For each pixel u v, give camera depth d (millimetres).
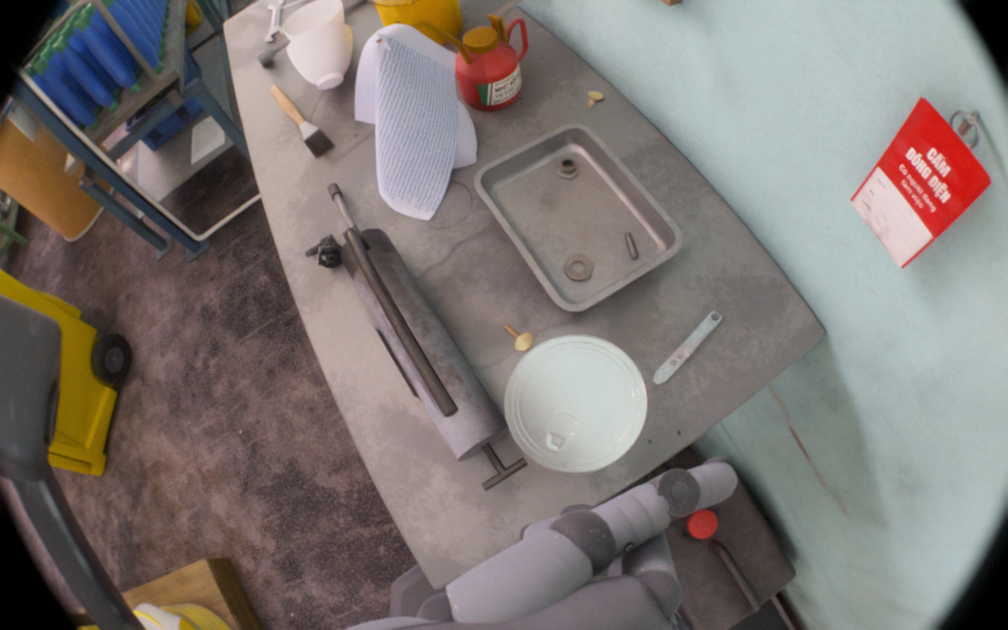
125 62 997
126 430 1382
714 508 817
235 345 1449
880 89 239
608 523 132
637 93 561
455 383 423
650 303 485
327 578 1148
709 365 454
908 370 338
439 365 429
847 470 508
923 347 308
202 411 1376
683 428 435
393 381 486
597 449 339
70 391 1189
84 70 889
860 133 282
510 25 550
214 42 1898
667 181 535
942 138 190
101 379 1329
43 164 1383
